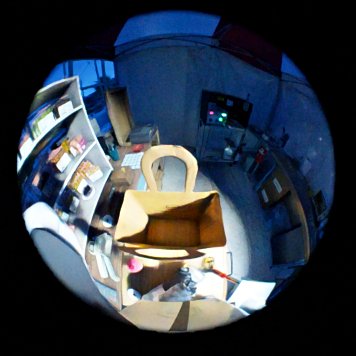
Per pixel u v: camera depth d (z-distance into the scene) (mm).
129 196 240
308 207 285
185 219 410
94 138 362
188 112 1508
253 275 446
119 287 151
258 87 902
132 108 1418
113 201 433
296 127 645
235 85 1011
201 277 183
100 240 261
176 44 604
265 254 594
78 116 255
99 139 561
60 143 242
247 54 447
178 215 365
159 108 1491
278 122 1074
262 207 1067
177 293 114
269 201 938
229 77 912
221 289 167
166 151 139
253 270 500
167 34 406
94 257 221
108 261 216
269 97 935
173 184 1418
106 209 400
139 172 565
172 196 240
